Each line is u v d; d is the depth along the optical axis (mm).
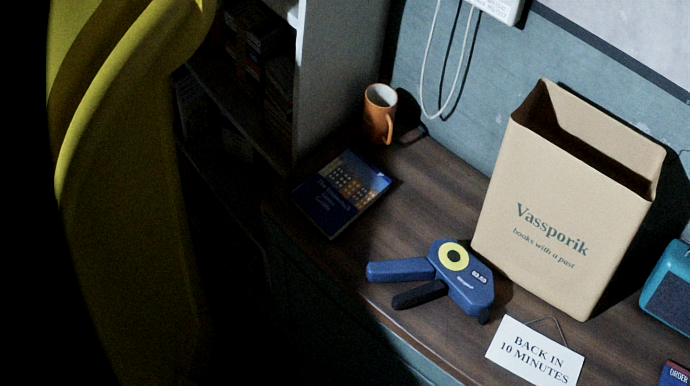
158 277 765
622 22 960
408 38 1166
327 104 1056
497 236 961
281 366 1381
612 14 962
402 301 826
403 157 1140
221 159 1405
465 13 1085
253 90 1161
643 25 945
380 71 1233
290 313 1012
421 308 863
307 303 949
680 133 983
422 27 1140
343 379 1020
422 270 891
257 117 1141
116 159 569
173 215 859
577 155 1025
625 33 964
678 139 988
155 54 554
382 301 840
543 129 1033
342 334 926
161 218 797
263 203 887
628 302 1043
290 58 1095
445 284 901
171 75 1282
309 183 943
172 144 816
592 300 931
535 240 930
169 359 768
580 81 1031
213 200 1515
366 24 1087
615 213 850
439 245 946
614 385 866
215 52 1231
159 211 786
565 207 881
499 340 867
